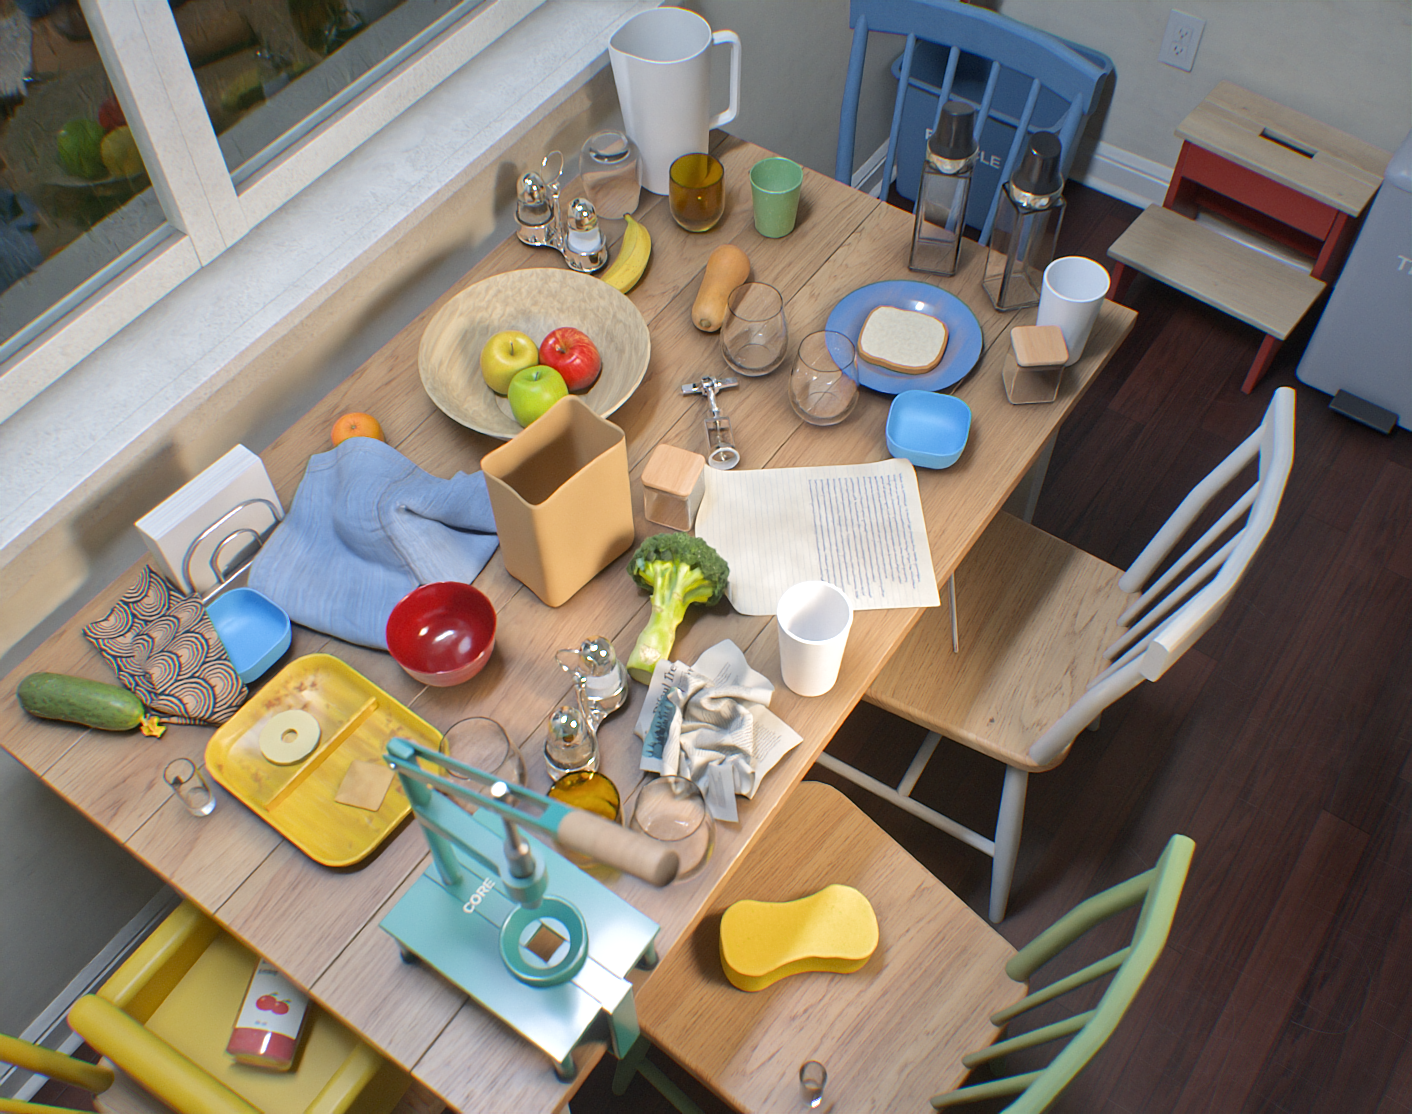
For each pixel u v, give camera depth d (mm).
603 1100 2025
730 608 1614
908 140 3002
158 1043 1455
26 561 1562
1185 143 2725
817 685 1522
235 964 1598
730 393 1808
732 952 1628
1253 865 2215
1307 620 2476
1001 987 1658
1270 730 2352
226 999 1575
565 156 2085
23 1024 1981
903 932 1698
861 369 1806
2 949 1864
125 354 1661
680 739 1487
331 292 1747
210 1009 1569
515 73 1962
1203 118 2718
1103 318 1873
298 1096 1513
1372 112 2660
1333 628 2465
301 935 1399
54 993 2010
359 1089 1460
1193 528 2596
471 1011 1352
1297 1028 2066
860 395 1802
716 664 1553
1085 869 2215
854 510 1693
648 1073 1872
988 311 1884
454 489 1622
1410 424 2692
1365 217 2822
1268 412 1680
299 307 1711
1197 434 2726
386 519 1573
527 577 1611
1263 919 2164
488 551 1653
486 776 1068
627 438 1767
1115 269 2804
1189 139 2700
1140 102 2953
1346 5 2546
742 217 2001
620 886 1422
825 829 1776
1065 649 1925
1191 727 2357
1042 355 1727
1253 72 2754
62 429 1595
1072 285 1793
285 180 1792
